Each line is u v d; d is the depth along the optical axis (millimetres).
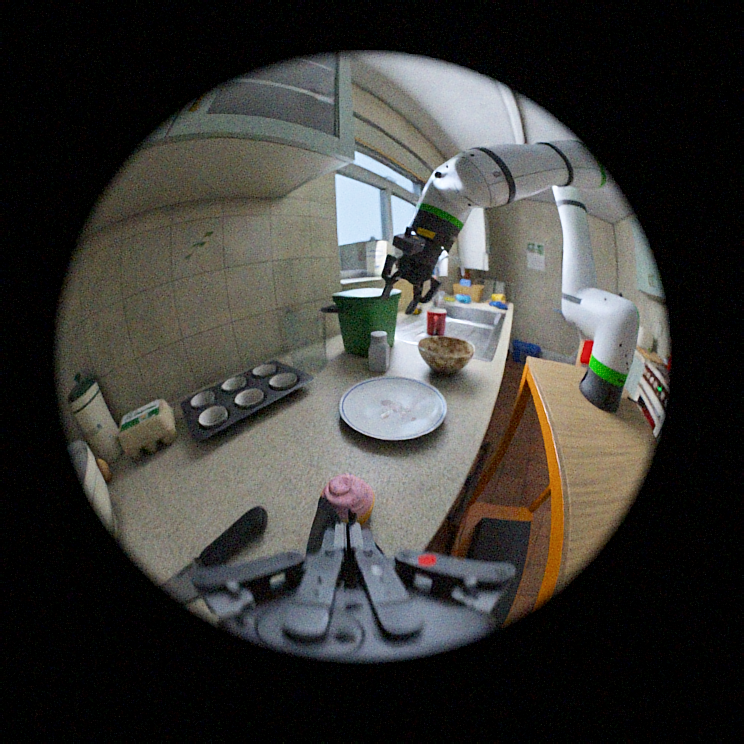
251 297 547
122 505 100
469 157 165
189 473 232
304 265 658
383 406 407
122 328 261
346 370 568
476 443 298
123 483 142
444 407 369
